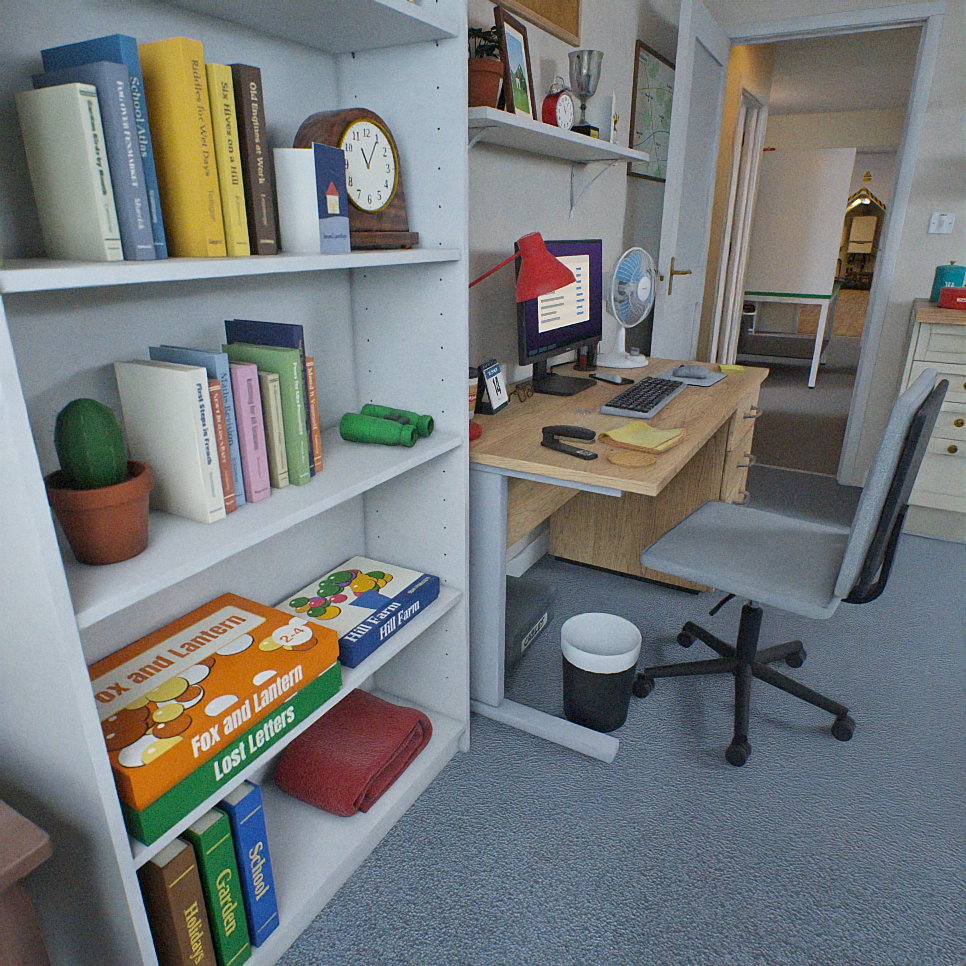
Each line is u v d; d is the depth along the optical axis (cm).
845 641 212.9
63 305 93.0
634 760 165.0
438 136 122.2
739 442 226.9
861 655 205.9
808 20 293.4
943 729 175.3
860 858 139.2
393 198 121.1
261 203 96.2
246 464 102.5
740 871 136.4
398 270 134.9
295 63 119.4
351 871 135.1
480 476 157.0
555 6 198.5
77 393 96.8
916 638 214.5
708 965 118.8
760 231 530.6
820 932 124.4
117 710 95.6
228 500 100.5
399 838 143.6
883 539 136.3
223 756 97.0
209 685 101.0
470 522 162.5
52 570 70.5
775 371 615.5
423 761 152.3
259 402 102.0
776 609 230.8
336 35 114.2
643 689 185.0
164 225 91.9
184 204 88.8
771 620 224.3
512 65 167.0
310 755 142.5
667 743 170.5
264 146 94.9
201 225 88.4
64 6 86.4
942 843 142.6
